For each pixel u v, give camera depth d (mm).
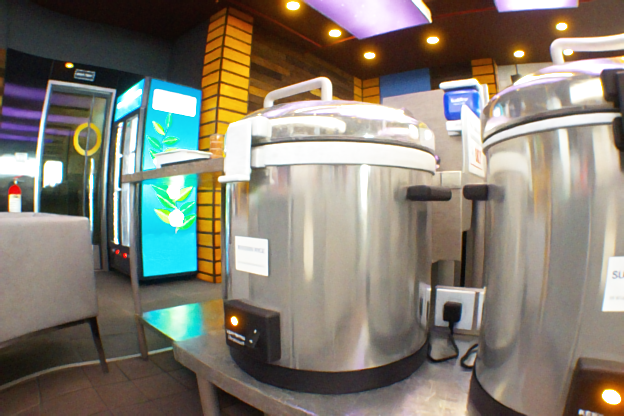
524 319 304
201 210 3418
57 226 1012
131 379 1182
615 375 198
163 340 1717
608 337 218
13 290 775
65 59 2781
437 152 1221
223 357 553
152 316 1432
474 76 4678
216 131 3323
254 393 451
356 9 3058
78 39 2875
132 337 1674
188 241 3309
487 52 4340
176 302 2517
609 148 230
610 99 217
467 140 794
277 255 461
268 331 440
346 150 446
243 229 498
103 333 1624
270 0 3311
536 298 293
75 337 1435
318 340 444
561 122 267
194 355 548
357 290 449
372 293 454
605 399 200
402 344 477
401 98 1308
